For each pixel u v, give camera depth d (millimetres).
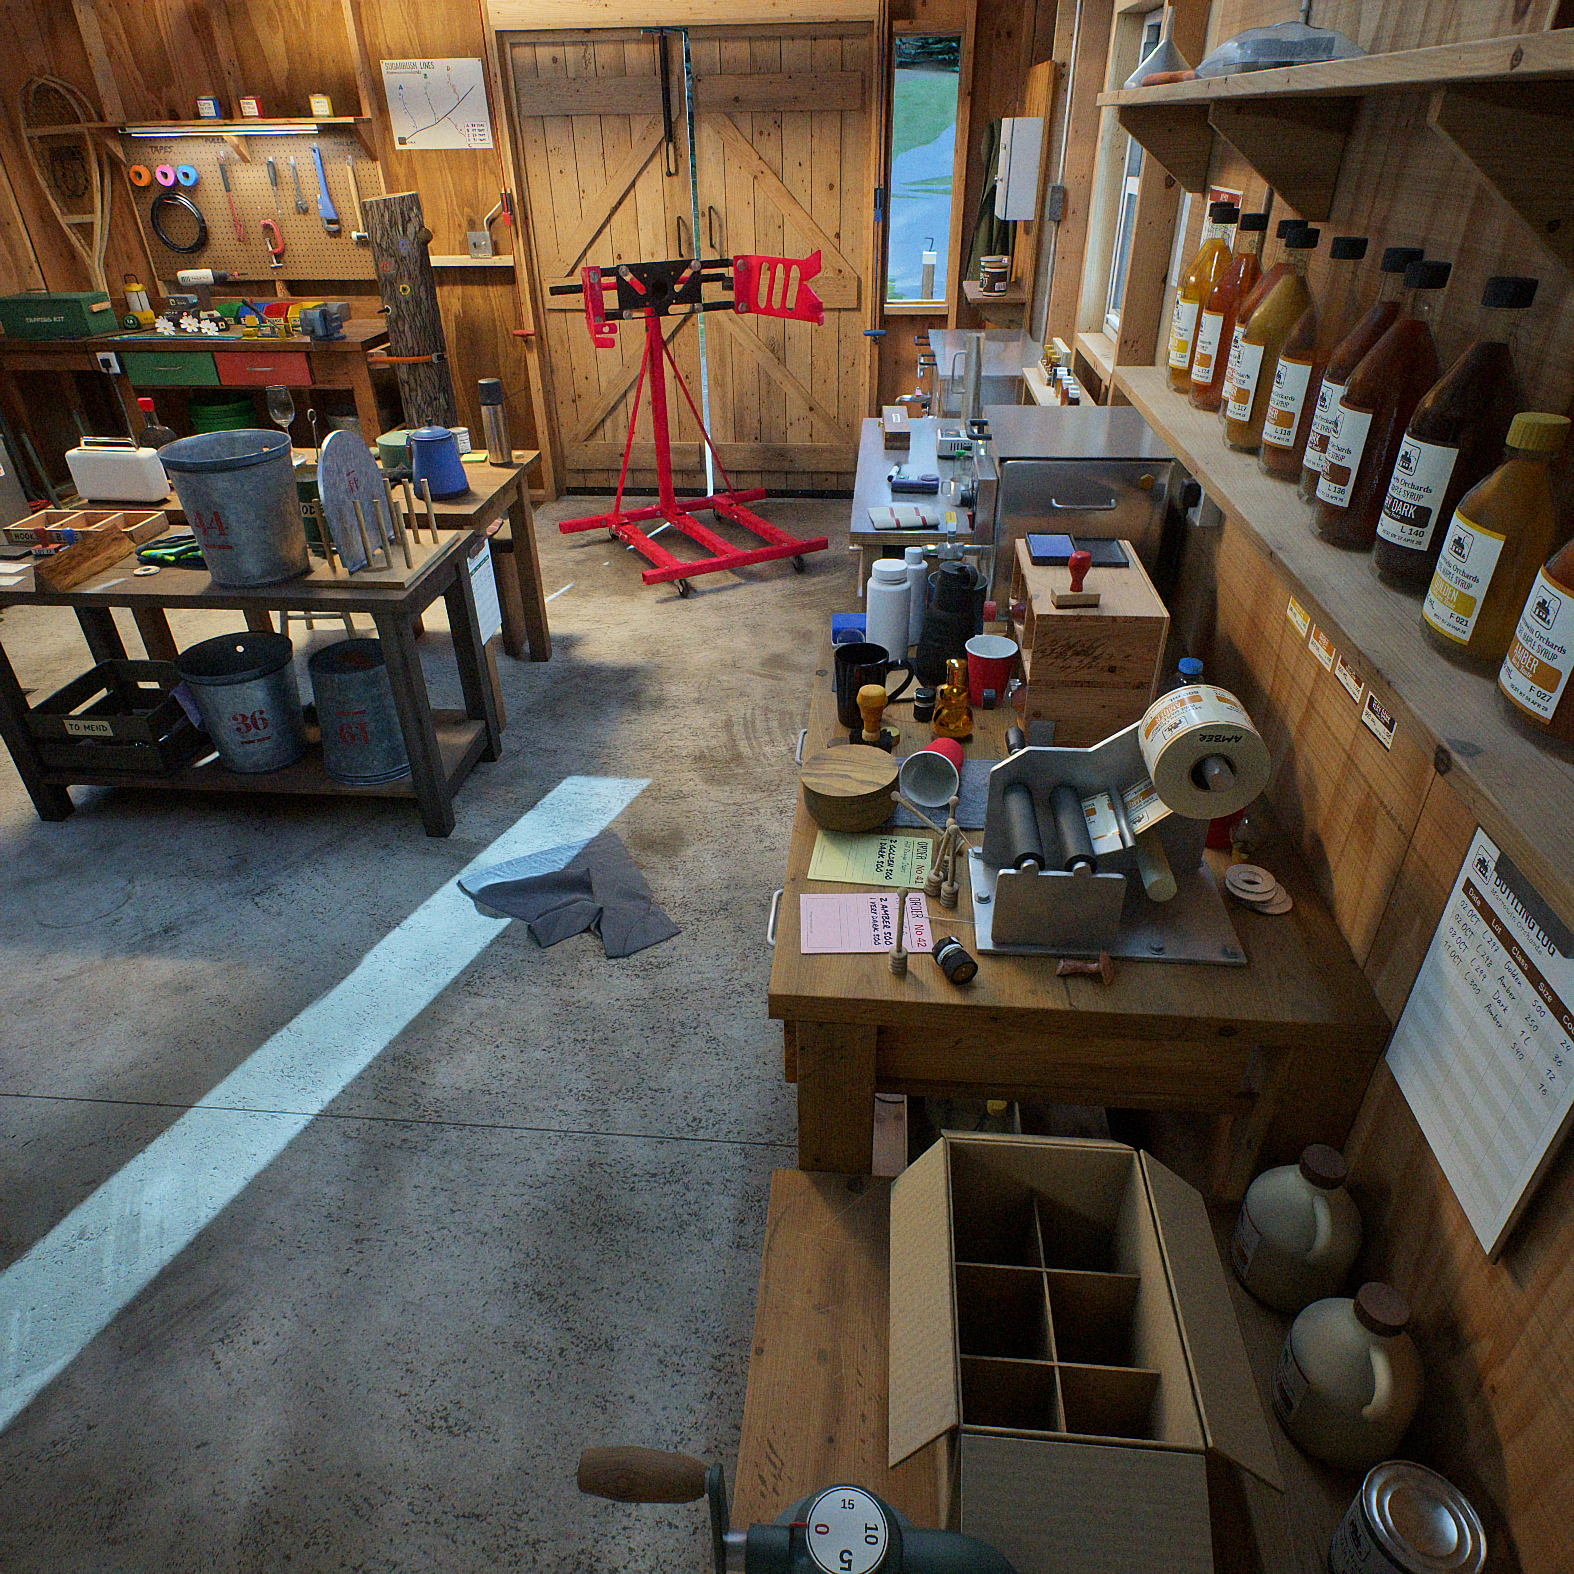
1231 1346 875
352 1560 1465
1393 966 1072
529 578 3744
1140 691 1489
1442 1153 937
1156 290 2462
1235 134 1261
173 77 4795
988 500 1820
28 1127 2114
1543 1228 822
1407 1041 1004
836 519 5275
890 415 3106
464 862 2855
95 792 3188
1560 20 710
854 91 4582
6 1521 1513
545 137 4801
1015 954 1163
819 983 1133
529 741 3413
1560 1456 793
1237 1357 870
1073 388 2615
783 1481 974
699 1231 1892
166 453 2555
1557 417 665
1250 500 1046
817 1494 674
